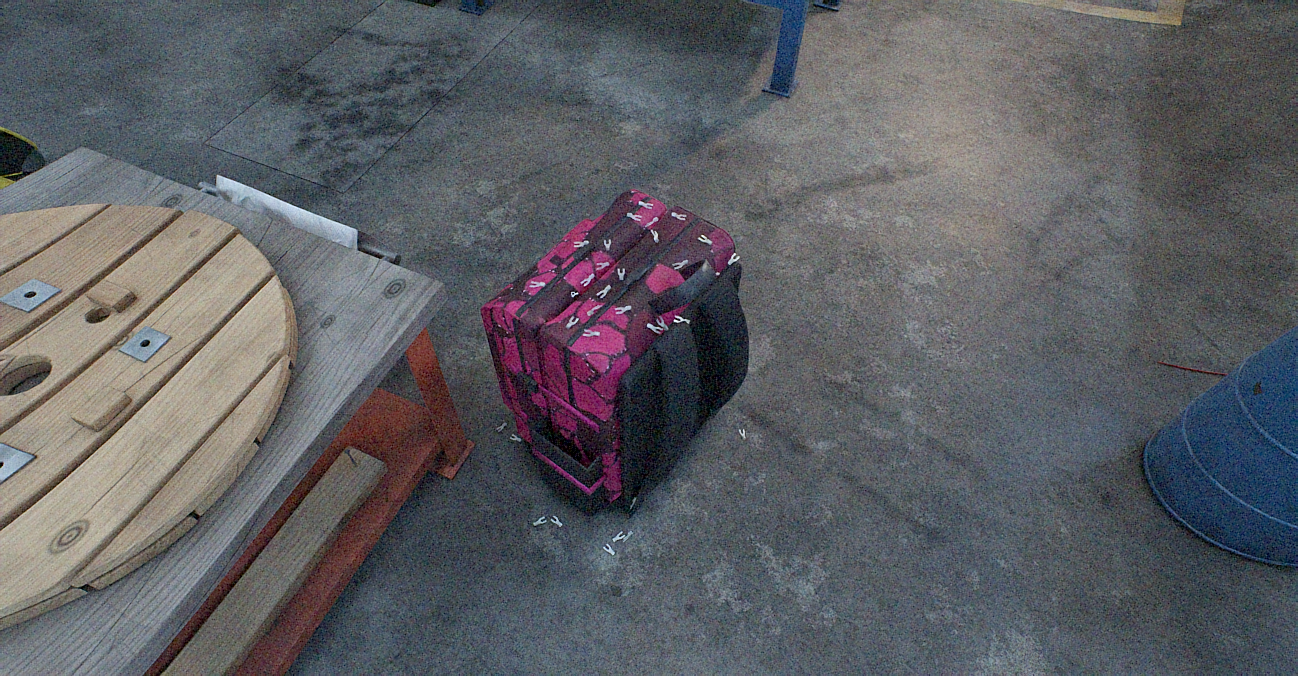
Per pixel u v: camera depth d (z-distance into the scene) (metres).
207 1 2.237
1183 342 1.485
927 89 1.997
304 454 0.844
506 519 1.246
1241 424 1.110
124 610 0.735
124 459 0.794
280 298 0.932
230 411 0.840
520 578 1.186
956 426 1.363
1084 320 1.517
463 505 1.261
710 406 1.243
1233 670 1.121
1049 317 1.521
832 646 1.128
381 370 0.931
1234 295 1.560
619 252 1.058
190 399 0.841
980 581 1.190
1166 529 1.246
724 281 1.002
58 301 0.926
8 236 0.990
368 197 1.722
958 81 2.022
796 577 1.191
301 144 1.837
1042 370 1.441
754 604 1.165
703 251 1.038
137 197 1.095
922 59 2.084
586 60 2.066
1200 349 1.475
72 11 2.160
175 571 0.758
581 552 1.213
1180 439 1.225
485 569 1.195
